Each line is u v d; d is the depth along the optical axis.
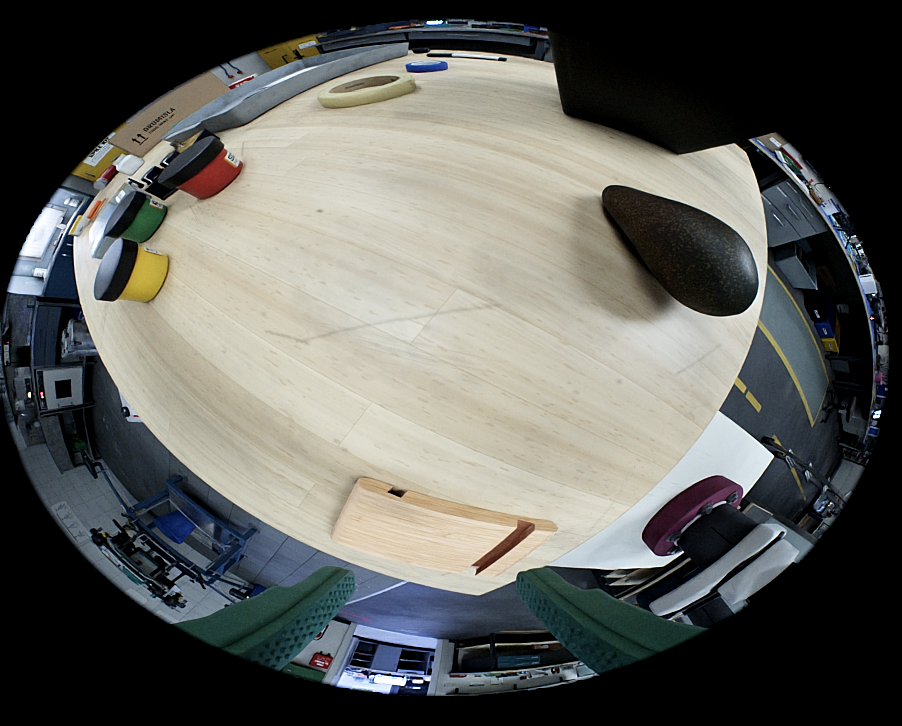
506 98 0.127
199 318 0.154
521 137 0.132
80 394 1.011
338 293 0.147
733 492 0.186
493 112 0.130
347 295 0.147
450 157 0.137
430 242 0.142
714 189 0.121
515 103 0.127
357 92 0.111
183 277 0.154
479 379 0.145
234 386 0.155
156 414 0.164
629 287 0.137
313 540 0.161
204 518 0.989
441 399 0.147
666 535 0.196
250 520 1.139
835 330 0.601
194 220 0.151
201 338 0.155
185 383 0.158
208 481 0.164
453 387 0.146
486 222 0.140
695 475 0.234
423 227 0.142
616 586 1.042
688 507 0.201
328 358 0.149
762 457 0.223
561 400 0.143
